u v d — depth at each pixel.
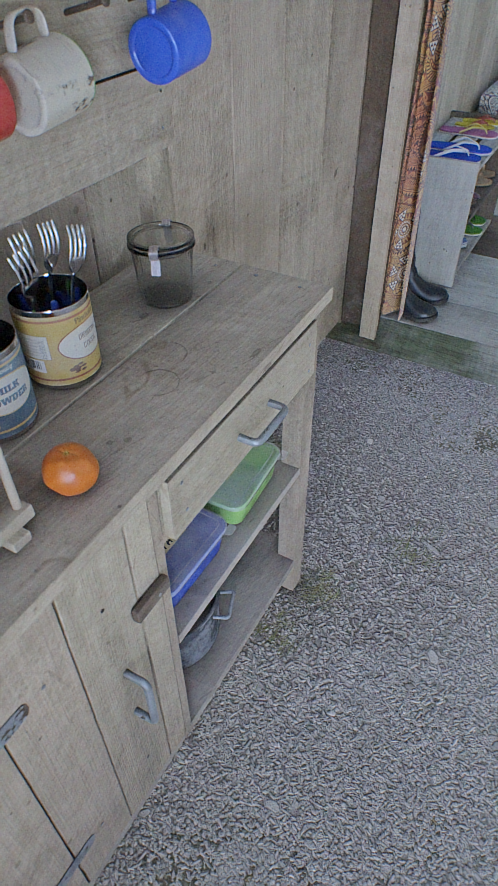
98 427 0.830
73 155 0.900
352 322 2.538
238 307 1.055
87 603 0.753
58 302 0.910
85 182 0.937
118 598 0.817
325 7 1.623
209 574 1.141
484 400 2.215
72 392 0.885
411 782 1.291
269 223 1.742
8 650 0.646
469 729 1.369
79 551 0.679
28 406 0.810
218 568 1.150
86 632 0.773
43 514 0.718
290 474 1.328
